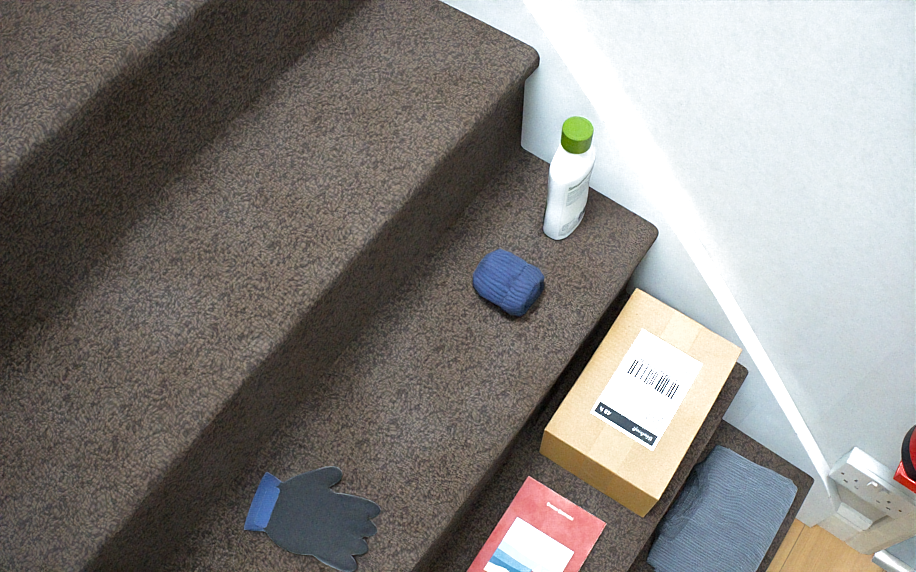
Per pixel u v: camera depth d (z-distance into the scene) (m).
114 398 0.780
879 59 0.717
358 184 0.896
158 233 0.870
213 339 0.810
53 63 0.715
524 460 1.176
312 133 0.931
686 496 1.348
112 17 0.741
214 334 0.812
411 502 0.940
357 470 0.959
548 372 1.015
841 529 1.474
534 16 0.946
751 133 0.906
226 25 0.837
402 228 0.979
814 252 0.986
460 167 1.029
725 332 1.202
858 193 0.863
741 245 1.072
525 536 1.102
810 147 0.862
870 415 1.163
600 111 1.008
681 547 1.281
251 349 0.804
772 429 1.329
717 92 0.893
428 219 1.033
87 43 0.726
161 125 0.837
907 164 0.786
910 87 0.715
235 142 0.927
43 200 0.745
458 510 0.948
